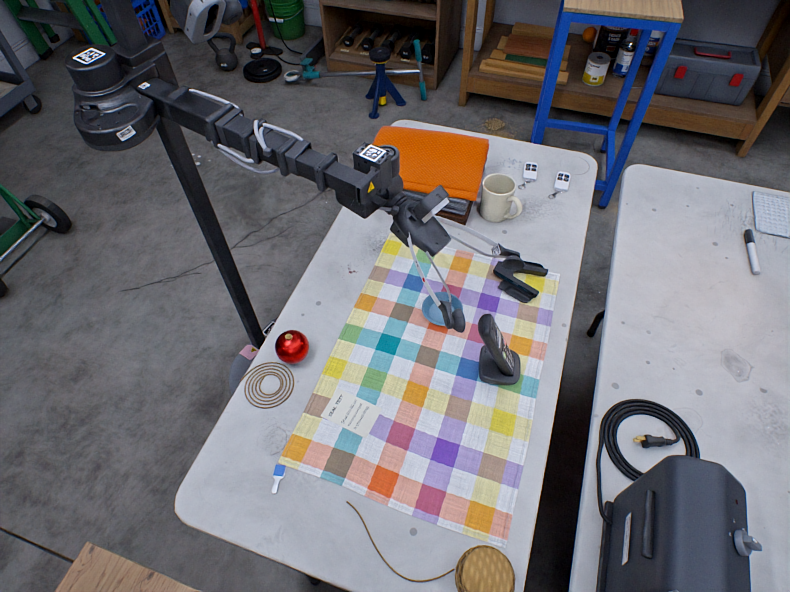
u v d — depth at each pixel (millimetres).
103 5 901
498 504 902
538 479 927
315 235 2322
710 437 967
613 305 1154
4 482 1680
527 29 2937
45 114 2943
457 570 799
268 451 969
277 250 2272
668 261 1228
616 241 1272
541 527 1565
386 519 892
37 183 2579
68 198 2507
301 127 2814
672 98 2564
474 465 943
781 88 2296
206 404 1833
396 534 877
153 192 2520
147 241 2321
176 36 3462
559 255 1246
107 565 712
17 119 2919
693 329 1112
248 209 2433
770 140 2665
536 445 965
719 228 1289
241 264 2227
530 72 2687
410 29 3267
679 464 711
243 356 1764
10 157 2711
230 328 2028
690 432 967
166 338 2005
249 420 1007
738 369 1051
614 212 2371
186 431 1774
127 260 2255
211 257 2255
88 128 876
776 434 967
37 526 1596
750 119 2448
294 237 2317
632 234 1283
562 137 2714
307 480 935
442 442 971
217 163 2643
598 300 2072
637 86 2634
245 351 1775
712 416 992
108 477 1683
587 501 902
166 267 2226
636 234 1283
